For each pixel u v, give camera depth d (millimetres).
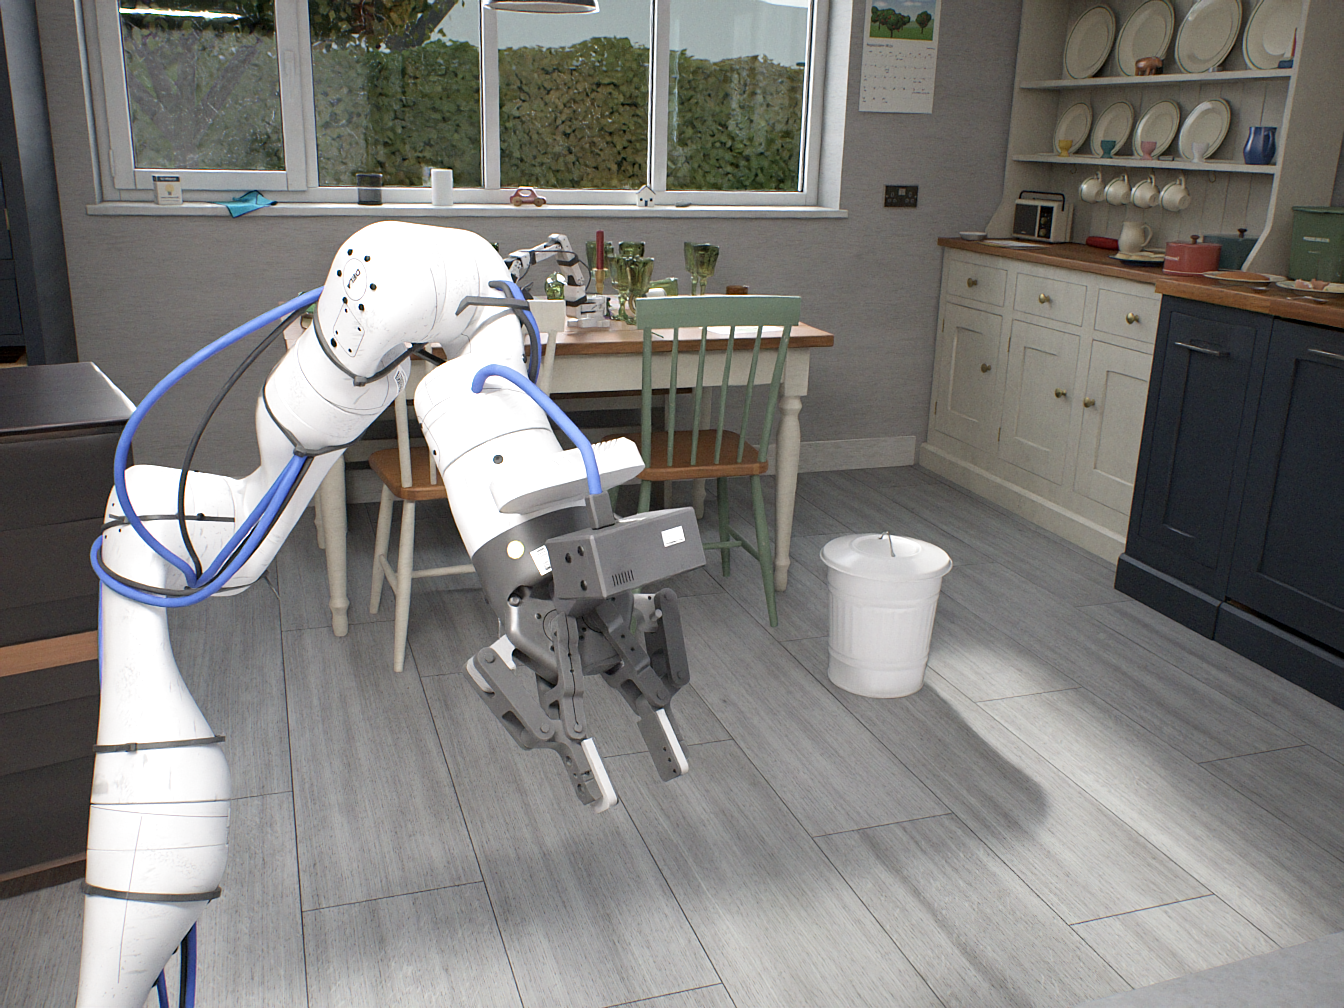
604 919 2006
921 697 2835
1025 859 2206
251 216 3811
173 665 850
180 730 833
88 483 1826
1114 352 3733
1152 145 3911
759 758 2538
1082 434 3908
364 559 3635
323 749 2526
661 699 676
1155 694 2884
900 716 2739
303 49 3888
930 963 1921
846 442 4724
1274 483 3001
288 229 3857
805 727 2676
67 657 1870
